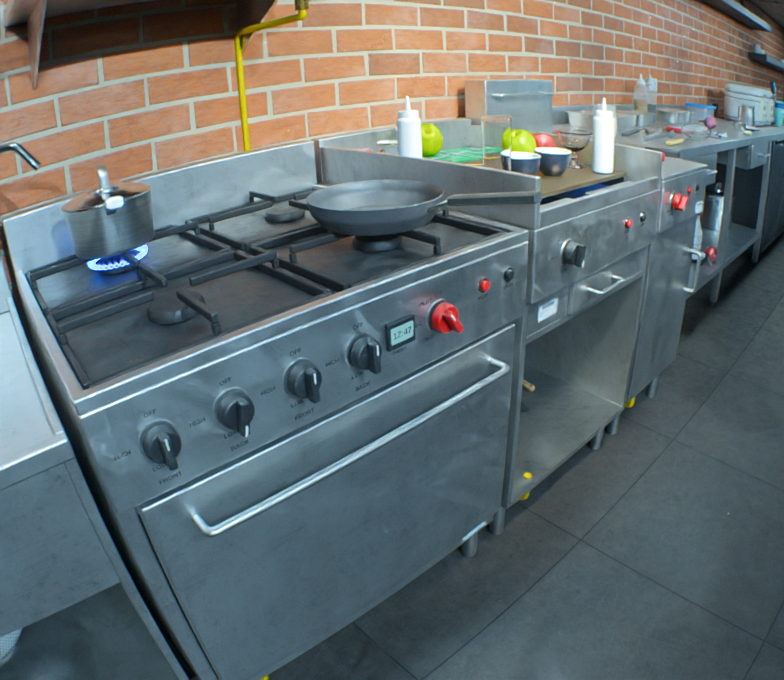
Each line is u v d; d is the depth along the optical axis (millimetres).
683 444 1746
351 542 965
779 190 3317
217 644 827
